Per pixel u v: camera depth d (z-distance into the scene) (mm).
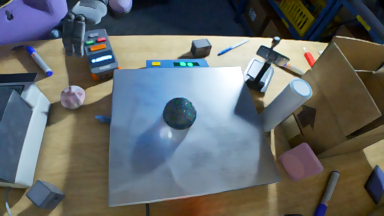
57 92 446
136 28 1913
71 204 332
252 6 1883
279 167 427
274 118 410
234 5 2191
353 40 326
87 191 348
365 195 415
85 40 505
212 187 333
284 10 1416
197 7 2260
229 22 2187
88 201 340
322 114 356
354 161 461
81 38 344
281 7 1444
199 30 2030
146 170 332
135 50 550
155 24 1984
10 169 270
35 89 353
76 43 344
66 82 464
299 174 387
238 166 359
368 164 462
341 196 408
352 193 414
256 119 418
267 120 428
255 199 384
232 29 2123
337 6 934
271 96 531
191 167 346
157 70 451
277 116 401
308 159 354
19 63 474
